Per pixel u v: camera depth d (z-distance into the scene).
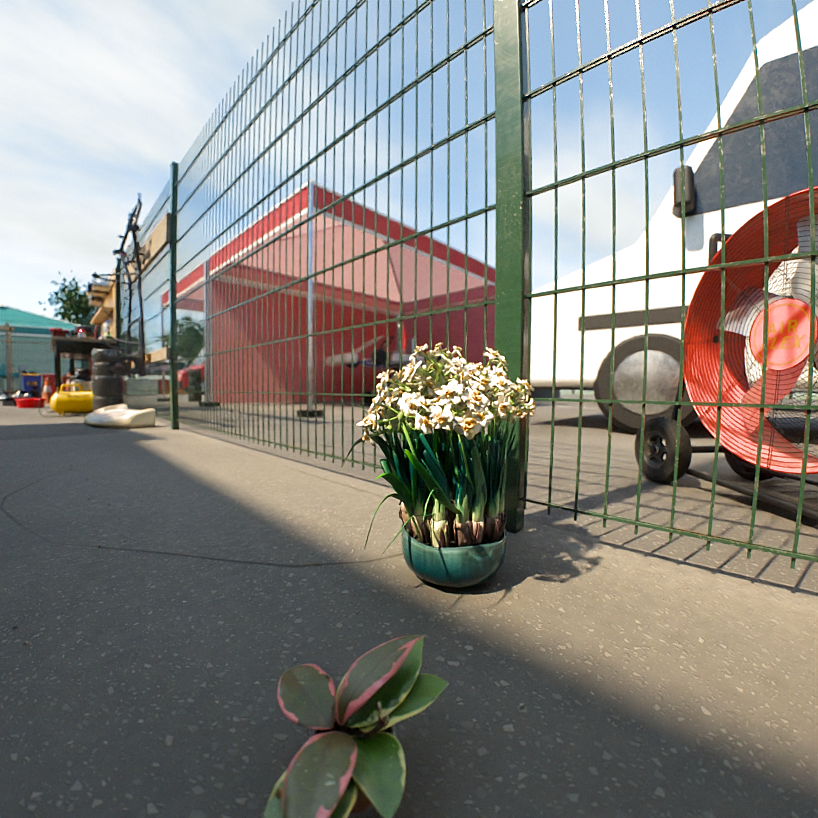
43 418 3.301
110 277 4.330
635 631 0.414
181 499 0.921
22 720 0.274
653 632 0.410
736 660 0.354
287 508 0.870
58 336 3.720
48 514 0.775
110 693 0.314
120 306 4.169
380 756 0.215
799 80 1.638
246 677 0.347
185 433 2.290
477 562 0.487
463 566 0.485
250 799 0.232
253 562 0.591
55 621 0.411
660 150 0.530
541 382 2.793
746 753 0.251
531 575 0.556
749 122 0.448
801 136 1.667
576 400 0.641
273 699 0.321
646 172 0.548
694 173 2.025
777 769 0.235
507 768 0.257
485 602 0.484
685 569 0.560
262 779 0.247
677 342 2.138
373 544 0.672
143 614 0.439
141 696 0.314
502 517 0.524
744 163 1.853
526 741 0.280
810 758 0.238
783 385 0.862
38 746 0.253
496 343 0.733
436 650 0.392
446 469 0.517
